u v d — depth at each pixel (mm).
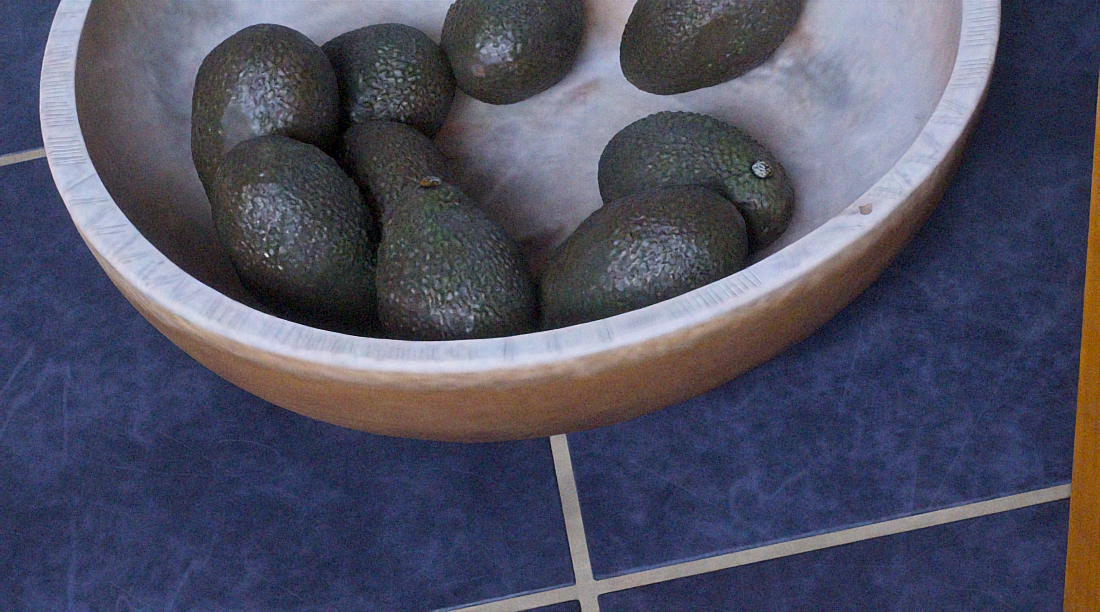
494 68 933
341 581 842
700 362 748
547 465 868
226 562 858
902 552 811
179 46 971
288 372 755
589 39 1008
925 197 767
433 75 933
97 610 851
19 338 967
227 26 993
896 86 895
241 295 886
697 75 935
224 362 778
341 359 737
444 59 943
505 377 730
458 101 999
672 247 787
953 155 774
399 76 923
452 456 879
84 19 900
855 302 904
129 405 927
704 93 970
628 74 959
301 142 841
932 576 801
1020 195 933
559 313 813
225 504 879
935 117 777
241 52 866
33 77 1102
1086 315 371
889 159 870
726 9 910
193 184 935
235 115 865
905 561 807
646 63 941
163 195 915
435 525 855
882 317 895
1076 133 954
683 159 852
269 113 863
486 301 790
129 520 881
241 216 818
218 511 877
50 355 956
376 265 852
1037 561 798
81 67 889
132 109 931
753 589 809
